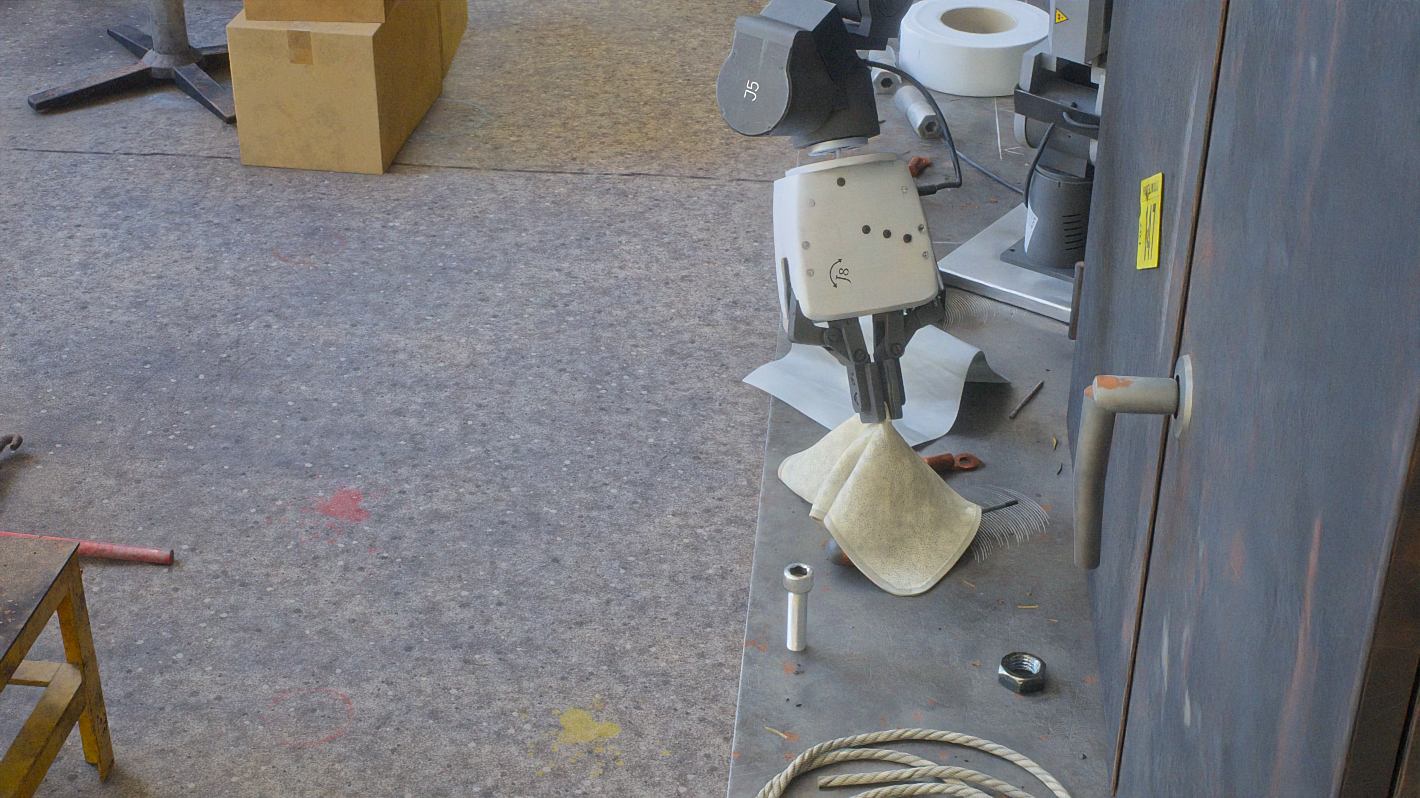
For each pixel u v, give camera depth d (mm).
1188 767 935
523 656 2818
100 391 3421
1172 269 1029
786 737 1216
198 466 3225
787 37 1283
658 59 4745
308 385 3445
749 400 3418
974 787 1180
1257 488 811
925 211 1844
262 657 2810
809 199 1343
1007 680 1255
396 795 2572
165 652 2817
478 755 2639
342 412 3371
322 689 2751
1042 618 1321
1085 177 1664
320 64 4072
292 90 4110
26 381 3447
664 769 2620
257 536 3060
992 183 1897
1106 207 1343
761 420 3363
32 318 3637
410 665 2798
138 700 2727
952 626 1312
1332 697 673
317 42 4049
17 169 4182
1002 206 1854
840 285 1347
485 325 3632
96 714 2547
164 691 2744
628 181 4163
